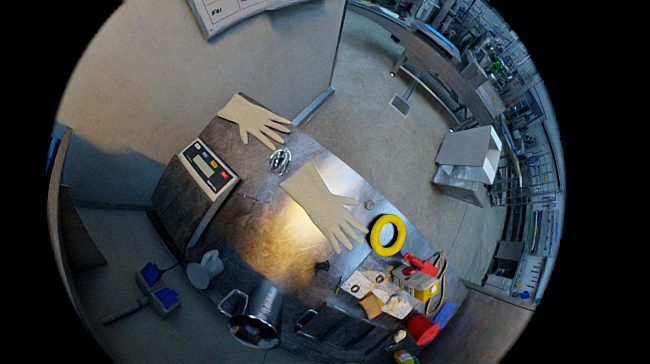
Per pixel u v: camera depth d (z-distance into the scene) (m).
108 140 0.153
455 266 1.263
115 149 0.194
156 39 0.110
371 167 1.418
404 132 1.477
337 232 0.456
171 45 0.169
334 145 1.441
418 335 0.298
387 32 1.841
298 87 0.959
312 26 0.512
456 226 1.339
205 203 0.380
